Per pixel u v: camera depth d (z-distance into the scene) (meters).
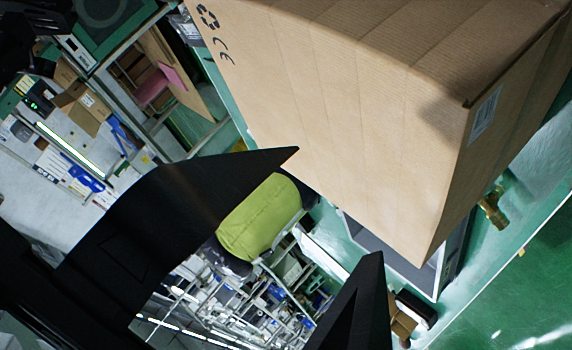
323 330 0.149
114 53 1.881
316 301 8.884
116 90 4.624
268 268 5.125
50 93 3.486
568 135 0.285
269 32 0.163
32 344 3.463
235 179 0.096
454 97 0.125
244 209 0.924
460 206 0.254
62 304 0.065
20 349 3.260
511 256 0.544
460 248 0.634
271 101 0.238
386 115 0.167
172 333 9.556
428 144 0.164
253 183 0.102
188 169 0.084
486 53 0.125
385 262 0.840
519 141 0.276
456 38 0.128
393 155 0.195
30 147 4.188
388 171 0.215
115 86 4.561
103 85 2.003
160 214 0.071
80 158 2.701
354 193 0.283
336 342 0.150
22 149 4.107
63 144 2.493
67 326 0.065
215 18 0.179
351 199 0.298
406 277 0.821
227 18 0.173
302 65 0.174
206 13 0.180
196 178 0.086
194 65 2.658
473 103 0.126
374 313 0.135
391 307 1.315
